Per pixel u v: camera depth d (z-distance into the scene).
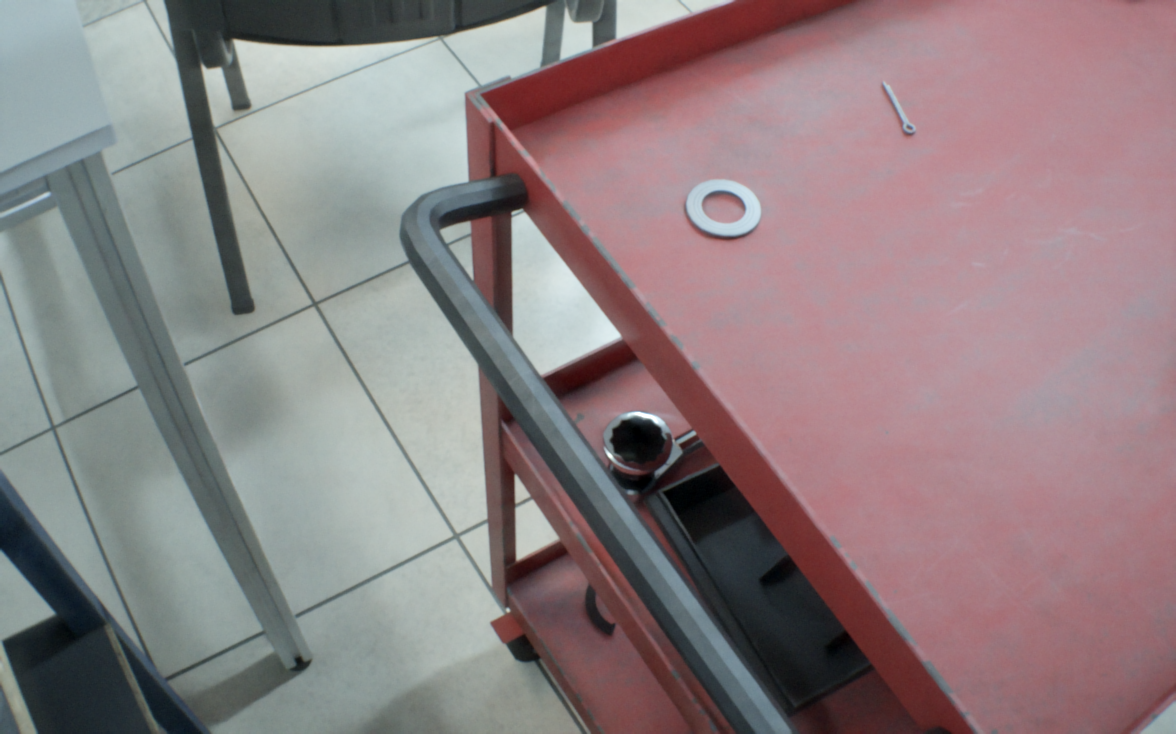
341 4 1.160
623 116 0.730
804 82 0.755
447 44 1.953
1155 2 0.842
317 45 1.306
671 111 0.734
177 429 0.878
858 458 0.599
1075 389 0.627
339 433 1.527
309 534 1.444
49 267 1.667
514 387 0.570
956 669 0.534
